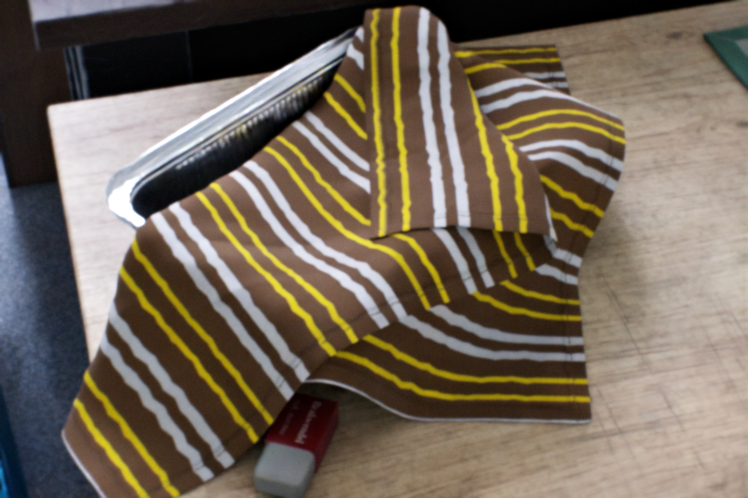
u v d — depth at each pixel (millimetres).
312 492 614
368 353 626
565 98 744
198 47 954
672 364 671
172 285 648
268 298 626
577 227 715
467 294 651
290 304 623
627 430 640
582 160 712
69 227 751
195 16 893
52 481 1611
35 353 1766
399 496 612
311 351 612
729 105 830
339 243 674
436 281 646
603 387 660
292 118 772
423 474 622
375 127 754
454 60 765
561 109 736
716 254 731
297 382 611
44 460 1635
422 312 651
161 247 655
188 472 621
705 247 735
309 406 633
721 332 687
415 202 686
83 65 917
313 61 782
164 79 939
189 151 725
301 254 666
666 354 676
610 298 706
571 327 689
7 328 1800
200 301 641
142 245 658
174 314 646
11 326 1803
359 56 780
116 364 649
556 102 741
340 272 642
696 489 614
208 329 639
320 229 687
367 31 787
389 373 637
